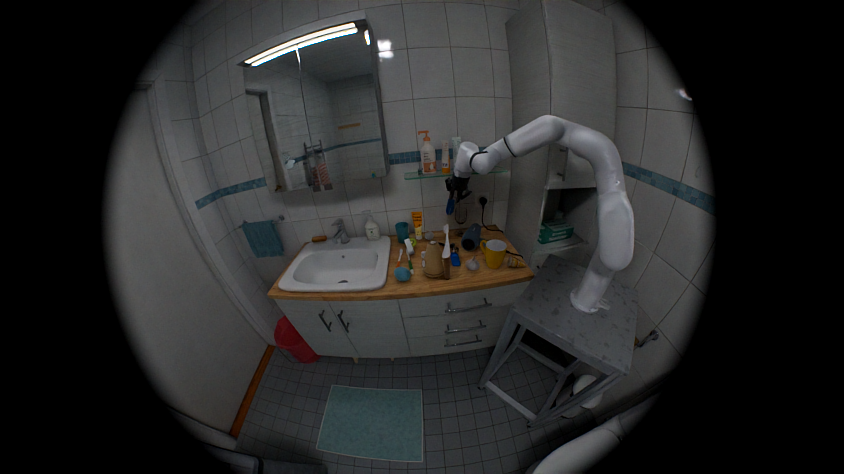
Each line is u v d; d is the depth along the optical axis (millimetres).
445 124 879
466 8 607
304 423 765
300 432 705
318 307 794
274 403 848
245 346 1035
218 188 970
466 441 668
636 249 538
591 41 398
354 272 1038
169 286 587
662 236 404
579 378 642
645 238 490
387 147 926
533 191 789
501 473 459
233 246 1078
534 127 465
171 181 632
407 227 1020
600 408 521
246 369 958
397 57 732
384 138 843
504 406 810
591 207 778
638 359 416
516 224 988
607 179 351
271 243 1078
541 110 615
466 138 909
